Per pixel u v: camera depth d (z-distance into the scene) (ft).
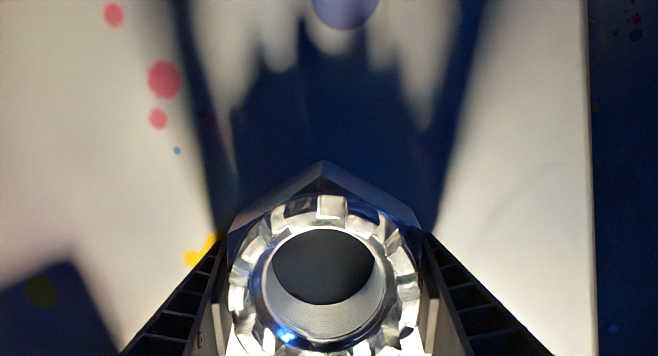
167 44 0.453
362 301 0.496
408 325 0.420
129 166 0.503
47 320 0.590
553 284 0.502
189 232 0.524
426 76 0.439
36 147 0.506
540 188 0.467
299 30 0.436
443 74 0.437
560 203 0.470
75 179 0.515
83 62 0.467
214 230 0.520
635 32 2.780
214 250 0.489
